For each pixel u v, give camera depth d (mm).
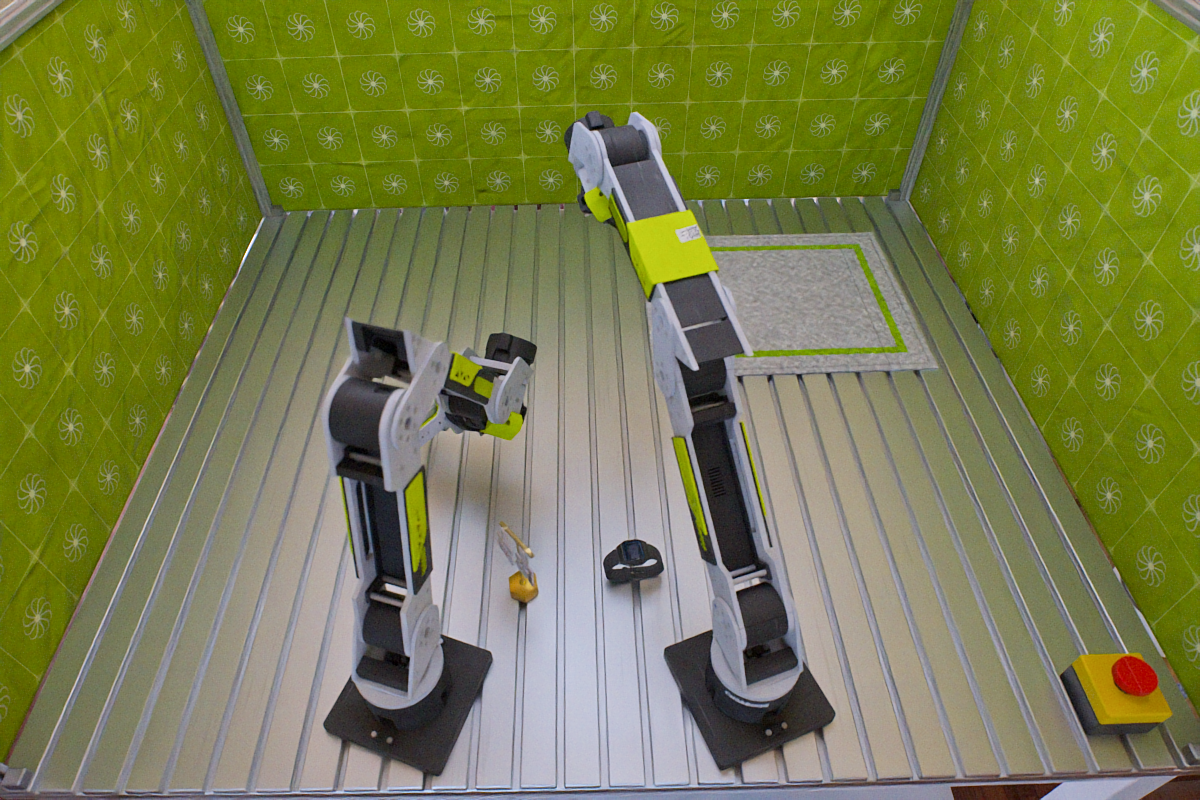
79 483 969
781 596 769
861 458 1098
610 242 1496
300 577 982
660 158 803
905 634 911
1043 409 1115
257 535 1027
